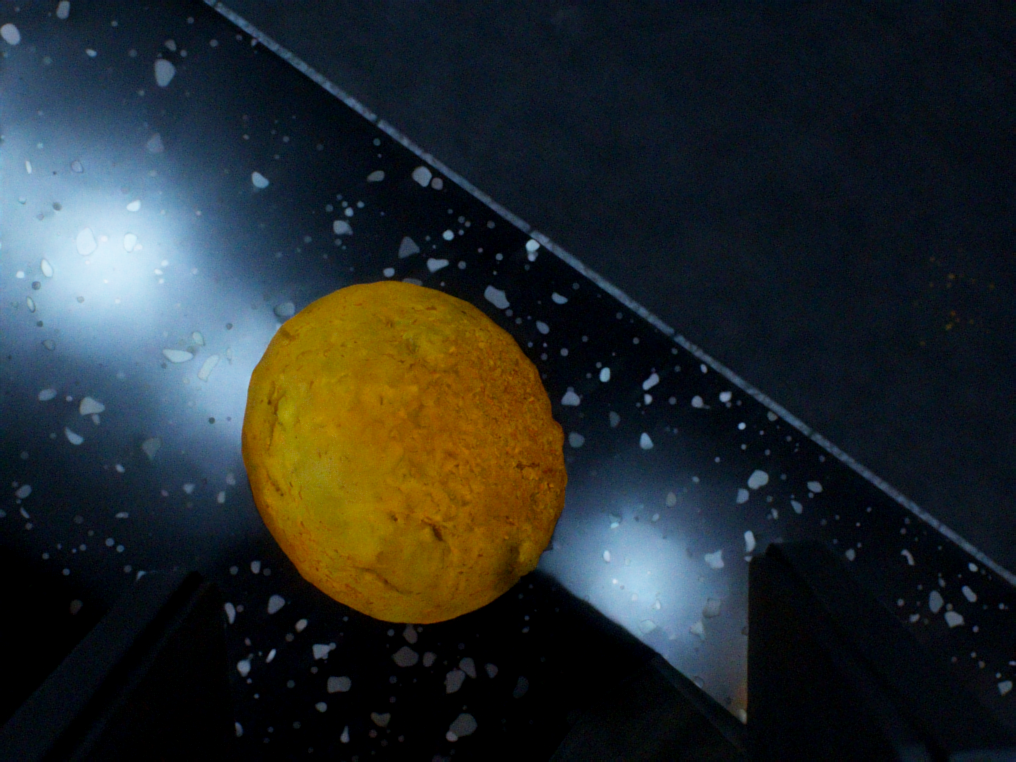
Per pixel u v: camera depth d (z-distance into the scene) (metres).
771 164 1.055
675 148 1.035
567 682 0.219
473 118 0.997
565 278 0.218
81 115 0.200
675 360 0.223
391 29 0.981
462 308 0.204
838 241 1.068
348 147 0.210
